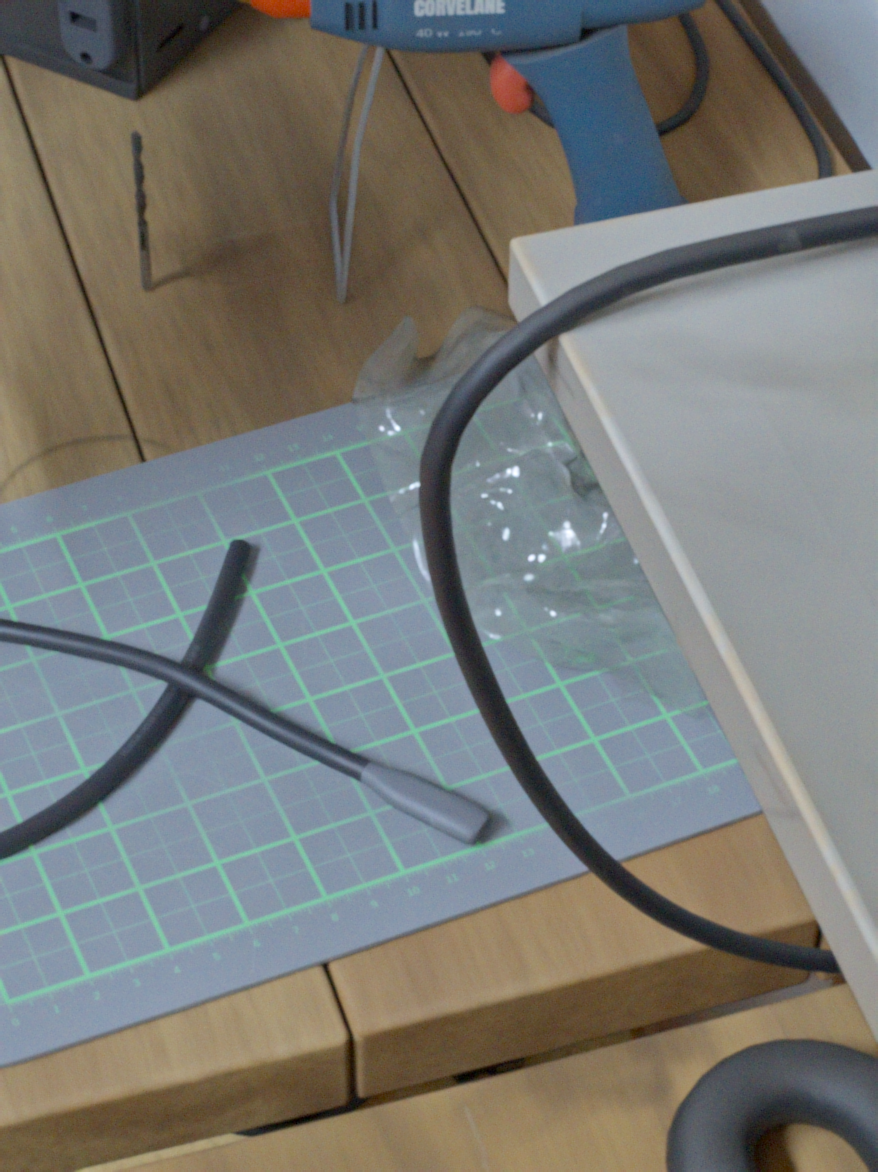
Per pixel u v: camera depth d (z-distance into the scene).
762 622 0.549
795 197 0.633
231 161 1.143
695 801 0.925
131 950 0.884
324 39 1.197
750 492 0.572
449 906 0.897
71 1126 0.857
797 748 0.528
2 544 0.998
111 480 1.019
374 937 0.888
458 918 0.897
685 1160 0.814
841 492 0.572
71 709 0.949
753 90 1.177
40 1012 0.868
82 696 0.952
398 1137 0.843
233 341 1.072
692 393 0.590
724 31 1.204
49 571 0.990
